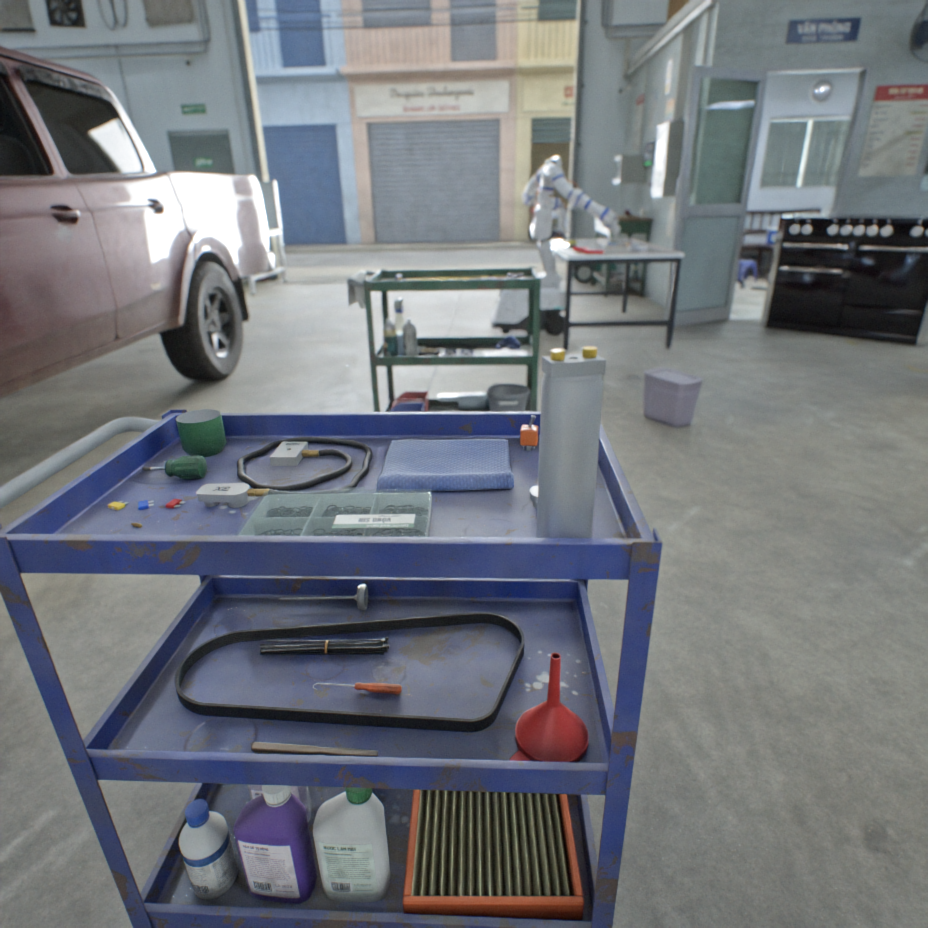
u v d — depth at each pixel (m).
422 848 1.021
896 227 4.519
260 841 0.899
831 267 4.885
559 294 5.106
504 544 0.624
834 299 4.938
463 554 0.632
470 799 1.073
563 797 1.063
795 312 5.167
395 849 1.033
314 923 0.906
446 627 1.062
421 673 0.961
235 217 4.425
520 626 1.060
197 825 0.926
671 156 5.734
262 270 4.888
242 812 0.926
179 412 1.030
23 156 2.755
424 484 0.818
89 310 2.745
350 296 2.700
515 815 1.056
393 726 0.863
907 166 5.218
